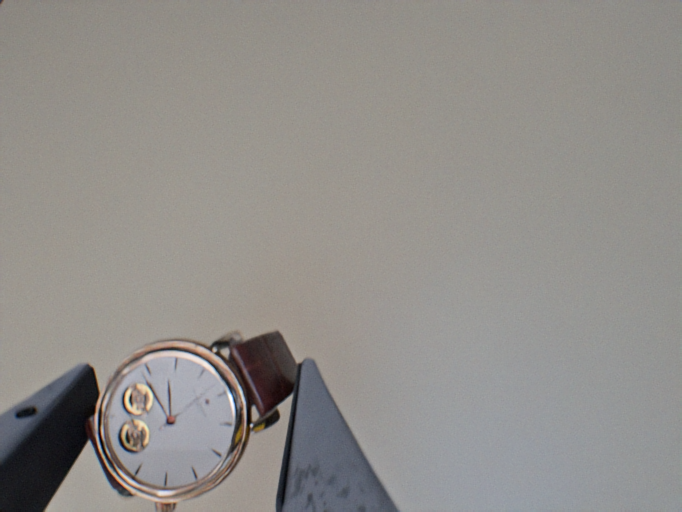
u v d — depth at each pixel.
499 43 0.452
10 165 0.503
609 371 0.370
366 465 0.103
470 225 0.414
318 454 0.106
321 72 0.473
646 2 0.439
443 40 0.461
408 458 0.376
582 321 0.381
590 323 0.380
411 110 0.449
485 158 0.426
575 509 0.351
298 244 0.433
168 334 0.431
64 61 0.526
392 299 0.408
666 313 0.374
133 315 0.441
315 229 0.434
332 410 0.120
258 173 0.457
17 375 0.443
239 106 0.478
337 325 0.410
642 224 0.392
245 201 0.452
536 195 0.411
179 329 0.431
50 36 0.538
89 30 0.531
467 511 0.361
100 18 0.533
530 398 0.373
